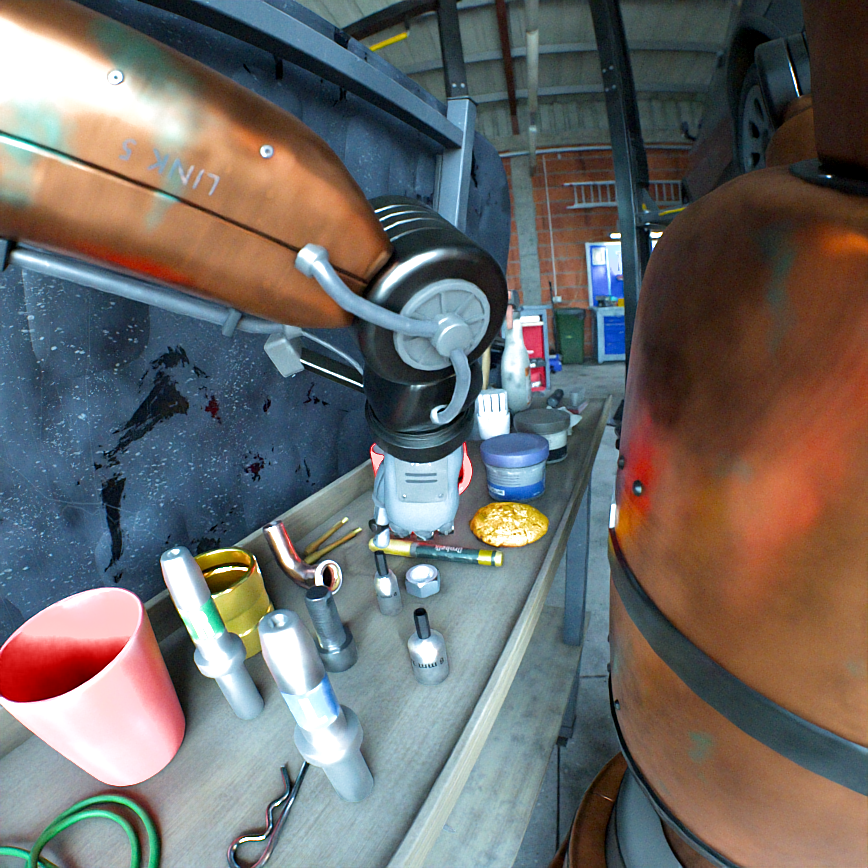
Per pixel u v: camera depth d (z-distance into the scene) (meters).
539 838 0.696
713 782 0.131
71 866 0.110
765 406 0.104
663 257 0.161
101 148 0.070
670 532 0.151
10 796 0.134
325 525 0.490
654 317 0.165
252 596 0.286
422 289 0.146
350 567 0.401
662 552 0.157
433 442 0.227
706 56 4.161
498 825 0.484
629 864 0.274
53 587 0.255
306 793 0.180
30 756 0.166
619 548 0.208
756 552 0.111
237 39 0.268
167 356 0.327
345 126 0.434
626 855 0.283
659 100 5.499
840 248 0.070
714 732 0.129
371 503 0.538
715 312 0.122
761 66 0.226
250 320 0.143
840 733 0.084
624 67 2.487
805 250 0.081
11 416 0.211
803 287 0.084
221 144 0.087
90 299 0.246
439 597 0.347
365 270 0.136
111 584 0.307
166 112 0.074
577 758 0.883
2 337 0.194
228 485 0.430
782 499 0.101
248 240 0.109
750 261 0.103
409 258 0.138
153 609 0.295
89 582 0.287
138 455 0.321
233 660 0.212
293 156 0.101
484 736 0.225
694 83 4.872
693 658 0.135
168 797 0.166
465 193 0.652
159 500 0.350
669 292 0.151
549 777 0.844
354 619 0.327
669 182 5.770
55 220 0.075
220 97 0.082
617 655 0.216
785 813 0.100
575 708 0.940
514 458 0.472
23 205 0.067
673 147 5.568
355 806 0.174
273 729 0.222
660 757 0.167
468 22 3.898
